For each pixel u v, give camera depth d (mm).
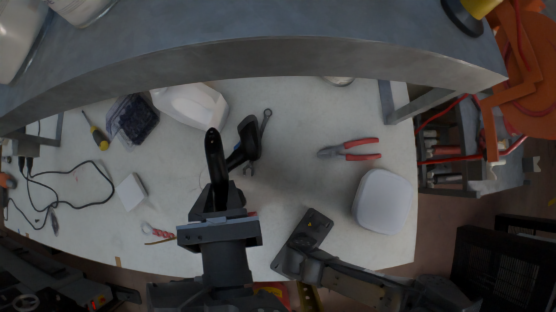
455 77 211
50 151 557
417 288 238
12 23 94
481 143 656
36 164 554
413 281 278
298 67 229
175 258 539
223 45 177
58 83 168
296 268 397
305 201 547
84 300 1008
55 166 553
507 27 235
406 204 478
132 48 168
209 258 232
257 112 560
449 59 173
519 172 672
